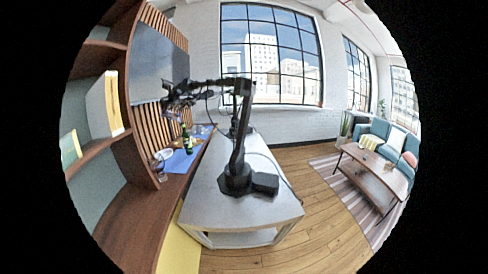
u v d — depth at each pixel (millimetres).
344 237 287
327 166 1226
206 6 925
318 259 237
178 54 876
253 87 313
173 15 889
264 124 1753
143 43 357
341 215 506
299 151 1742
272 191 382
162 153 730
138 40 300
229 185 435
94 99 120
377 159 507
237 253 442
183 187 453
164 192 393
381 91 1283
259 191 408
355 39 945
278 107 1441
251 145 843
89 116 129
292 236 515
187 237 340
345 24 749
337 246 252
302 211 289
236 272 288
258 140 928
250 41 1333
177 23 1008
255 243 435
